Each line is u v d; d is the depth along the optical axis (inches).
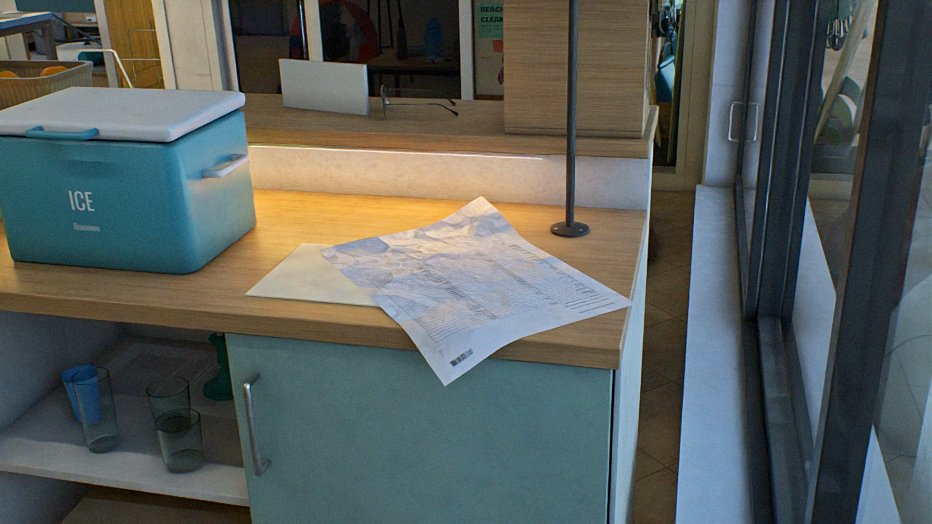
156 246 58.24
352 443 55.52
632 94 62.84
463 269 58.00
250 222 65.69
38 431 69.73
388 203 70.77
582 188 68.37
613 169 67.22
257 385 55.61
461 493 54.94
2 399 69.80
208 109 59.22
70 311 56.39
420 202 70.78
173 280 58.03
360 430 54.99
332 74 72.73
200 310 53.94
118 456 66.35
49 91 76.04
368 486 56.50
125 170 56.62
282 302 54.52
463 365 48.88
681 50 175.95
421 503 55.98
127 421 70.69
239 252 62.16
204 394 73.80
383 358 52.60
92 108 59.73
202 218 59.19
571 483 52.71
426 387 52.63
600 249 60.85
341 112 73.64
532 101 64.75
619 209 68.02
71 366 77.45
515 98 64.97
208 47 194.92
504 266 58.35
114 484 64.00
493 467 53.63
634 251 60.36
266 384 55.41
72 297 56.06
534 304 53.16
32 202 59.32
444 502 55.52
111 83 257.37
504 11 62.82
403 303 53.63
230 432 68.86
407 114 72.51
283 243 63.49
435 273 57.60
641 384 113.45
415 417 53.63
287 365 54.47
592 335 49.49
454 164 70.15
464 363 48.93
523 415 51.74
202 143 58.54
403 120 70.72
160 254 58.40
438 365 49.16
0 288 57.62
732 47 120.27
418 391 52.87
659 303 134.70
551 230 63.91
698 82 172.76
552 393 50.72
